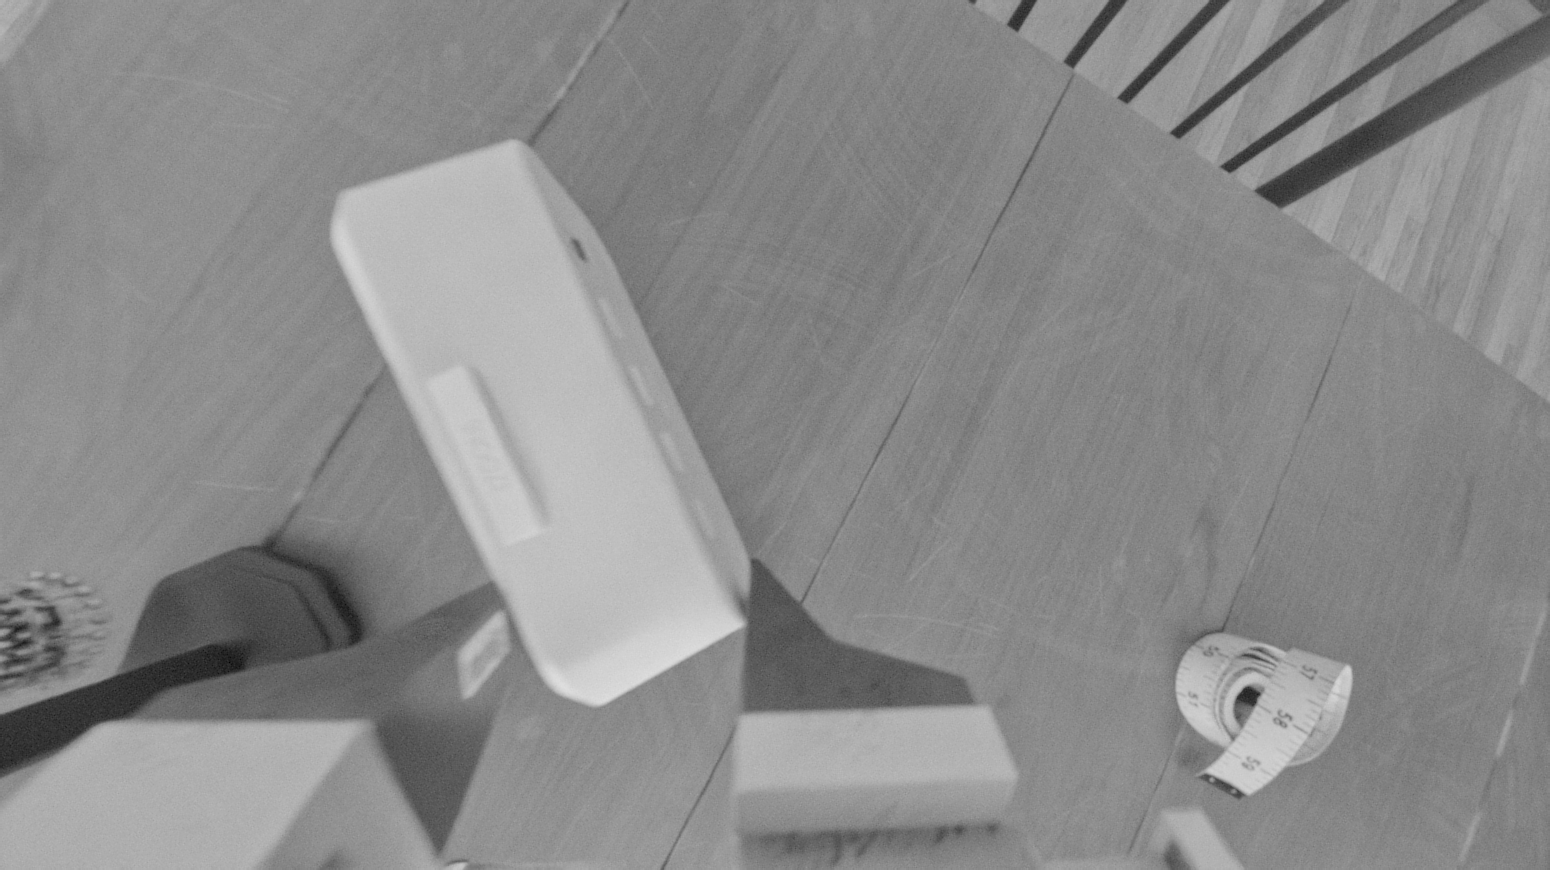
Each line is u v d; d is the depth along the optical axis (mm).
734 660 225
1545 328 1289
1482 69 366
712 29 240
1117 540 254
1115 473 256
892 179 248
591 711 216
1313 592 269
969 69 257
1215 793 255
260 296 207
